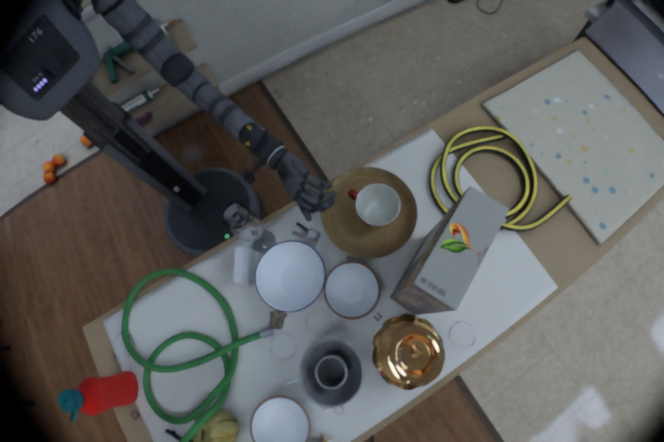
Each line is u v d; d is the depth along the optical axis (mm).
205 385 717
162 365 730
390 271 796
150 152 1113
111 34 1301
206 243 1481
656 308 1558
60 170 1860
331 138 1897
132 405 700
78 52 584
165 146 1896
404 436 1410
